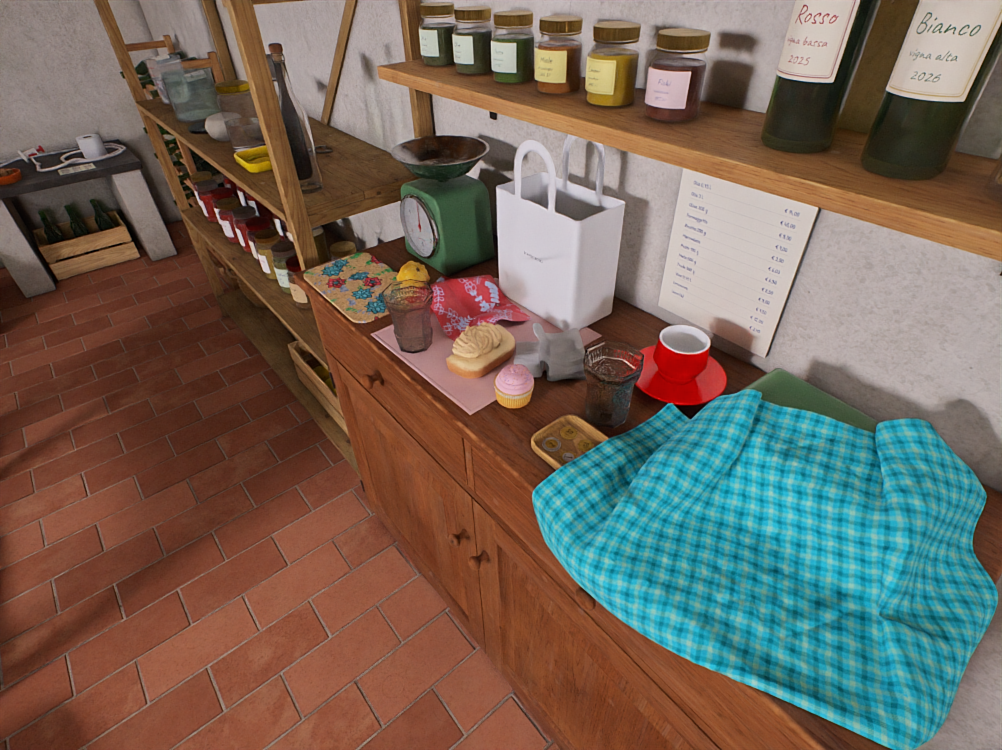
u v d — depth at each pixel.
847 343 0.765
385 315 1.036
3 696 1.365
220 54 2.184
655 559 0.620
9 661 1.431
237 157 1.451
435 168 1.016
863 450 0.623
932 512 0.561
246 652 1.437
